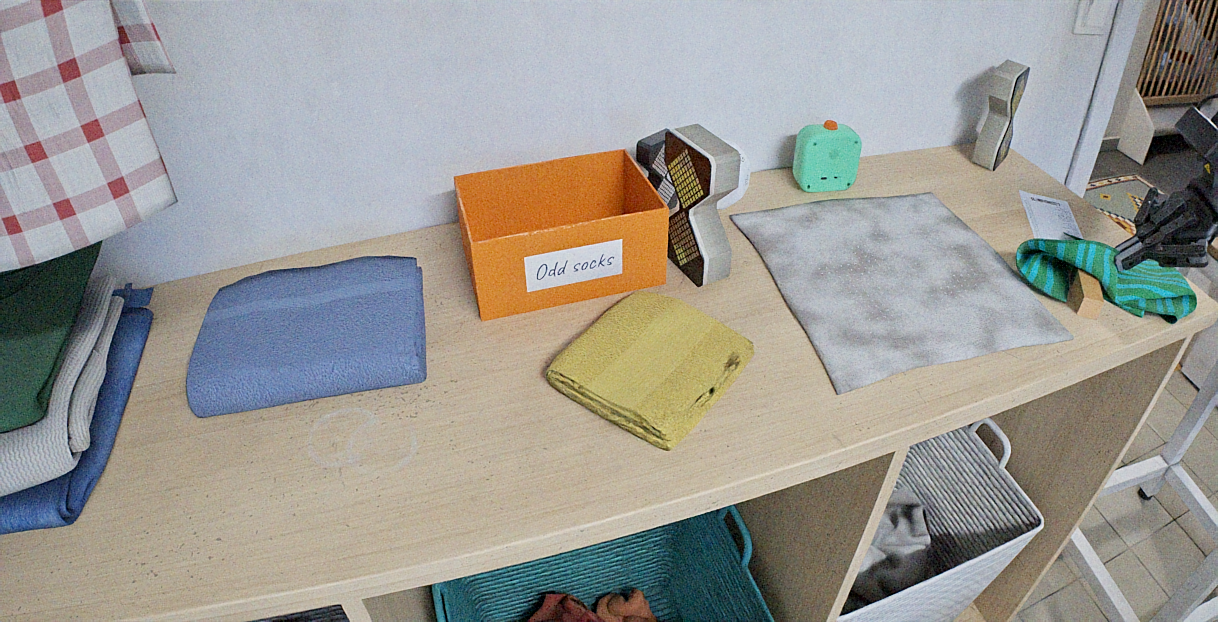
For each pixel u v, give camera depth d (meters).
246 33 0.662
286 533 0.517
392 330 0.634
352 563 0.499
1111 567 1.388
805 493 0.853
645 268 0.740
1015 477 1.132
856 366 0.650
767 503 0.975
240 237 0.788
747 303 0.734
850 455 0.588
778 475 0.569
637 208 0.800
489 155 0.833
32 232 0.309
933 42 0.922
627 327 0.667
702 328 0.660
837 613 0.841
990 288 0.742
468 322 0.716
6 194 0.295
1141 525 1.466
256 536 0.513
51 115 0.291
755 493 0.574
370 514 0.534
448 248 0.821
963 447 1.218
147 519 0.519
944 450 1.269
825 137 0.866
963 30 0.924
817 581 0.855
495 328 0.708
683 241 0.755
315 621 1.128
